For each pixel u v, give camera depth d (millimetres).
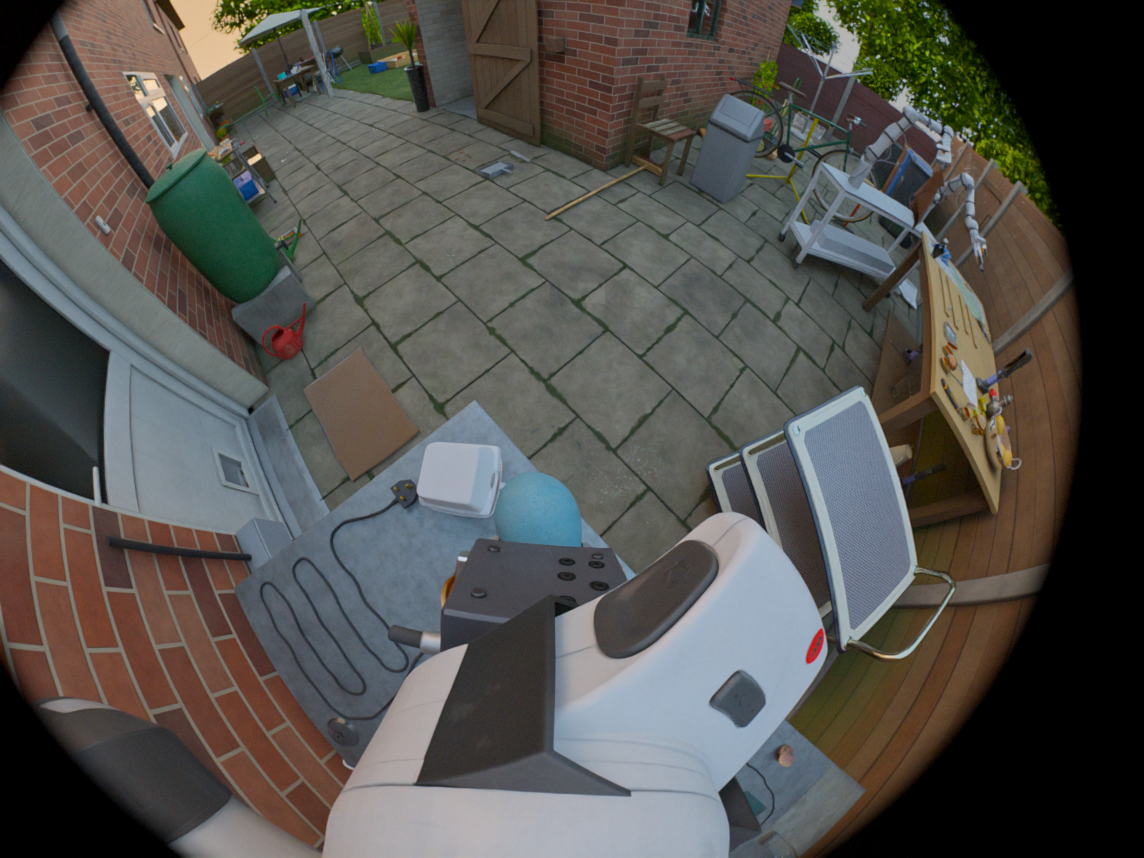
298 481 1425
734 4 1378
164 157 1392
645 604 58
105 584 228
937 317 640
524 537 196
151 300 866
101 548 263
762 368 1514
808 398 1407
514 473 617
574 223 2071
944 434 805
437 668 64
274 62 4819
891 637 465
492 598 110
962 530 409
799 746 237
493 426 661
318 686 426
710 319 1672
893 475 594
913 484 905
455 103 3389
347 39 5513
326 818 185
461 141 2778
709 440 1379
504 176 2394
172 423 948
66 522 209
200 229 1076
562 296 1796
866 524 560
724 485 1150
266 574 536
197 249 1136
